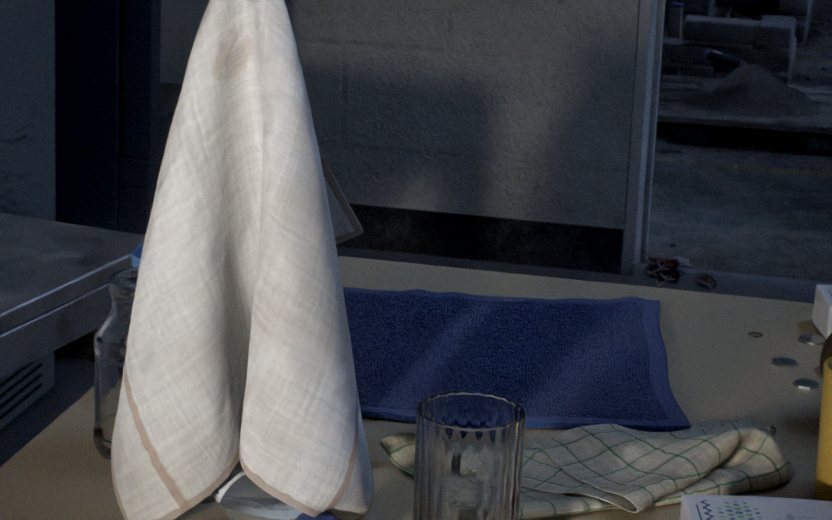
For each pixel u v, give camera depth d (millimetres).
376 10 4646
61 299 1795
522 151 4654
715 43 6602
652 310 1868
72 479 1456
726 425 1588
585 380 1685
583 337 1791
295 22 4692
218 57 1289
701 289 4587
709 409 1644
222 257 1323
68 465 1480
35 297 1760
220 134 1303
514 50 4602
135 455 1335
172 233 1300
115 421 1366
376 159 4730
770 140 6048
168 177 1299
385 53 4666
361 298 1866
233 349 1351
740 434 1494
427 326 1803
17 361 1748
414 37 4643
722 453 1482
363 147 4730
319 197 1293
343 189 4764
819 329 1840
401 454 1510
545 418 1593
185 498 1330
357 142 4730
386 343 1752
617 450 1507
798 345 1807
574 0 4547
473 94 4646
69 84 3798
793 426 1615
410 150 4708
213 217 1309
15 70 3454
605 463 1497
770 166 5736
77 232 1956
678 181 5528
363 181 4749
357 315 1825
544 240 4693
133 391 1328
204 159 1297
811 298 4555
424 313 1836
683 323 1854
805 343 1813
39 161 3591
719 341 1809
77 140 3821
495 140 4661
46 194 3636
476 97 4646
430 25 4629
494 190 4689
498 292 1921
